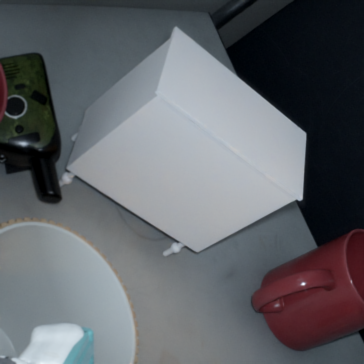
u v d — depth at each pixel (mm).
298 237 695
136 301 496
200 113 428
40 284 365
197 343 526
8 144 419
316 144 768
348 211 761
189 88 430
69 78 533
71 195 488
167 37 661
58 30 544
